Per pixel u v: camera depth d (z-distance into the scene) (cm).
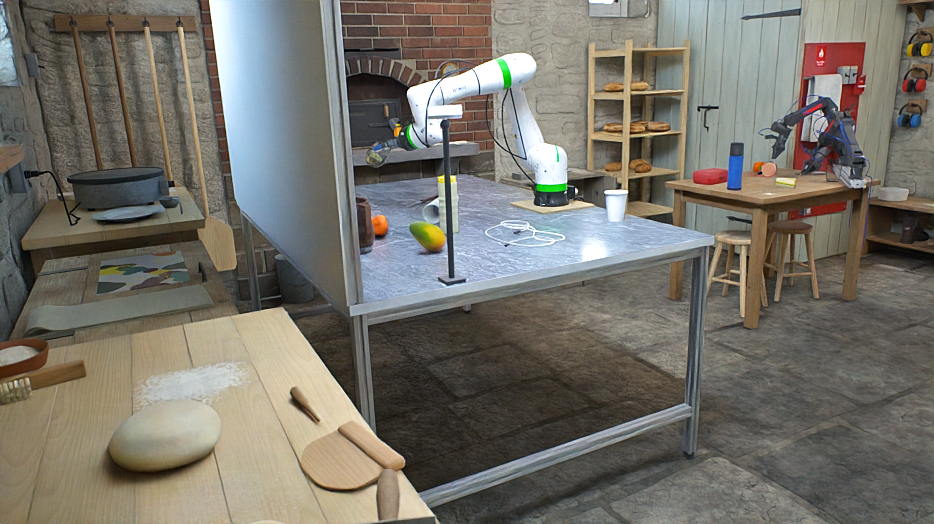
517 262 200.6
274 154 221.3
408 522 73.2
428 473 242.5
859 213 387.7
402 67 455.6
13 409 114.6
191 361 132.7
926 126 477.5
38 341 136.6
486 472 204.4
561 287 447.9
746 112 482.5
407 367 332.4
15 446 102.6
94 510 86.3
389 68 450.0
